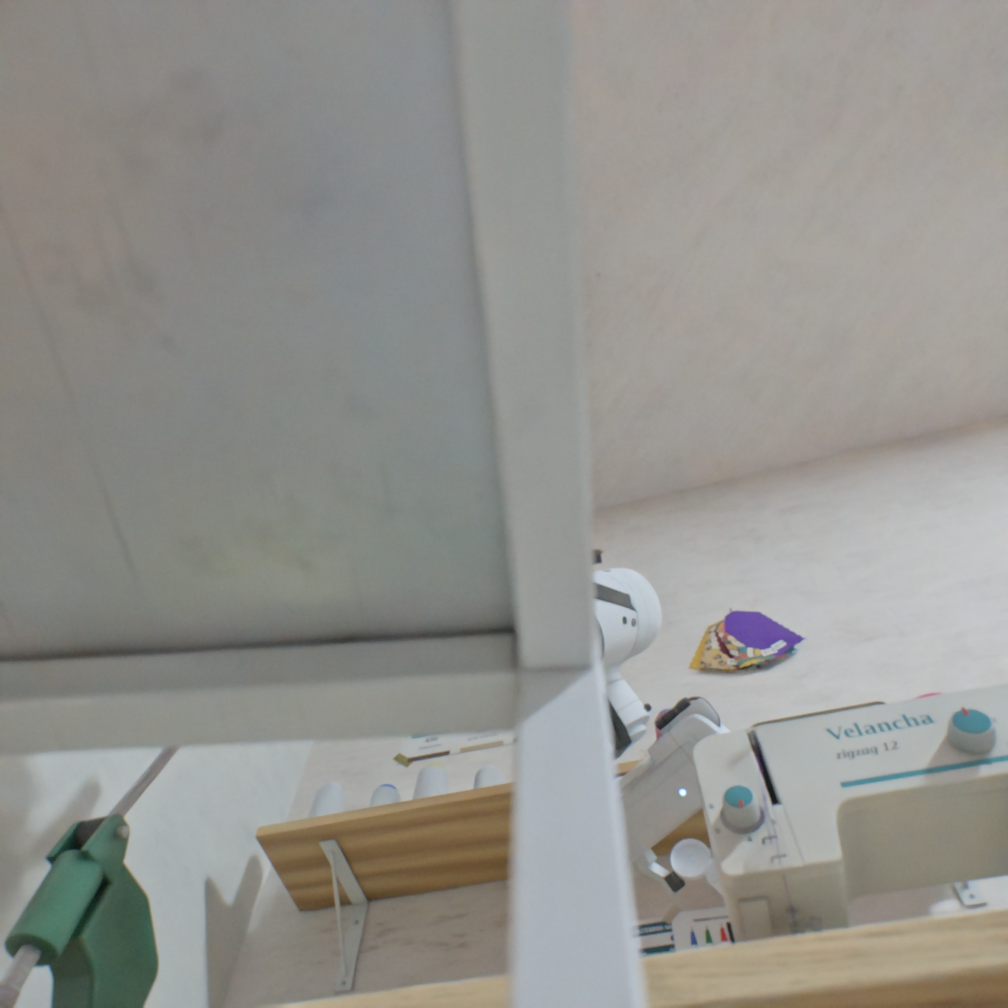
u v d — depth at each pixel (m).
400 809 1.072
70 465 0.265
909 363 1.842
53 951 0.599
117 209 0.226
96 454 0.263
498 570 0.278
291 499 0.268
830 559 1.583
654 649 1.490
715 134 1.634
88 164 0.221
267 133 0.215
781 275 1.761
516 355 0.214
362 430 0.255
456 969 1.032
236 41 0.205
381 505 0.268
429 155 0.216
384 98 0.210
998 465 1.711
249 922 1.188
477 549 0.274
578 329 0.210
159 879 1.013
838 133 1.624
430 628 0.291
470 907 1.108
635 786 0.795
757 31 1.547
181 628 0.295
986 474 1.693
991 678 1.207
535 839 0.203
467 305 0.235
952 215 1.689
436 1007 0.377
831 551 1.606
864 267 1.746
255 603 0.289
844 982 0.336
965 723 0.590
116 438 0.260
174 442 0.260
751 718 1.271
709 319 1.812
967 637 1.295
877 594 1.451
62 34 0.206
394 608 0.287
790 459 1.967
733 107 1.610
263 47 0.206
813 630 1.413
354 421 0.254
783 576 1.577
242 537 0.276
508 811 1.062
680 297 1.792
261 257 0.231
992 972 0.325
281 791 1.369
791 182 1.671
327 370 0.246
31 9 0.204
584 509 0.235
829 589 1.502
